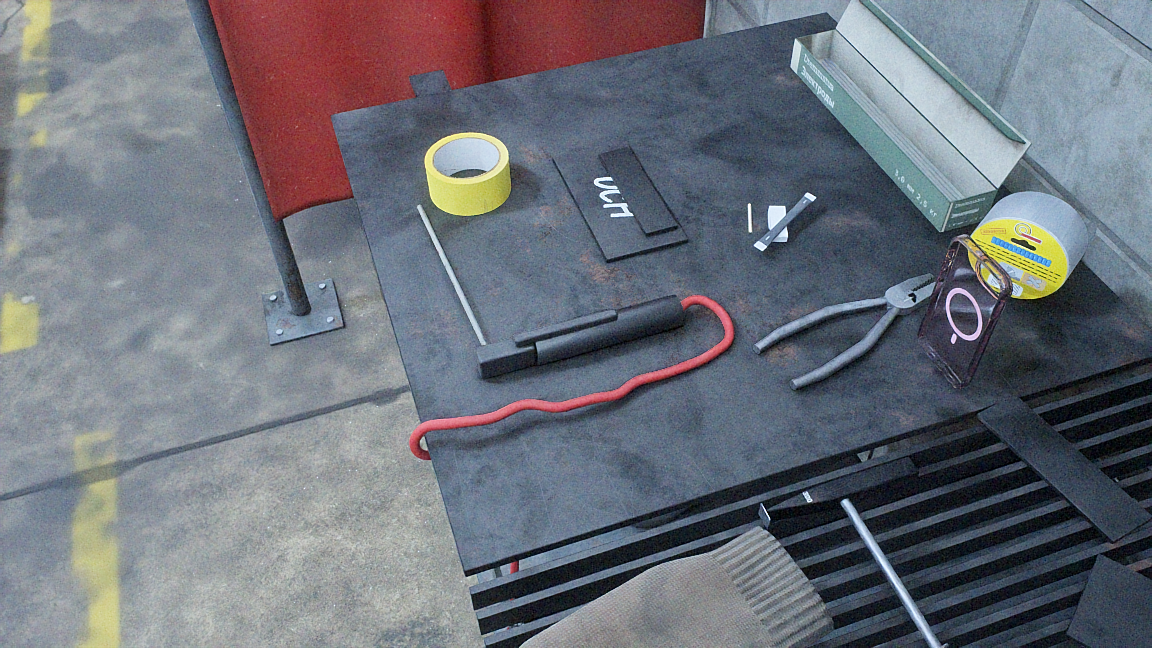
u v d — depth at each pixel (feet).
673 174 3.963
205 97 9.003
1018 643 2.594
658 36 6.472
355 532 5.852
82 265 7.490
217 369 6.751
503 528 2.856
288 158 6.111
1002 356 3.271
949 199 3.780
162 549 5.801
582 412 3.142
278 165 6.095
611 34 6.394
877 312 3.419
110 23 9.921
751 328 3.378
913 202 3.806
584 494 2.930
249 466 6.193
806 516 2.891
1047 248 3.242
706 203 3.836
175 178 8.198
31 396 6.618
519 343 3.182
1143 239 3.506
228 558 5.751
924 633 2.574
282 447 6.289
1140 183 3.456
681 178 3.944
